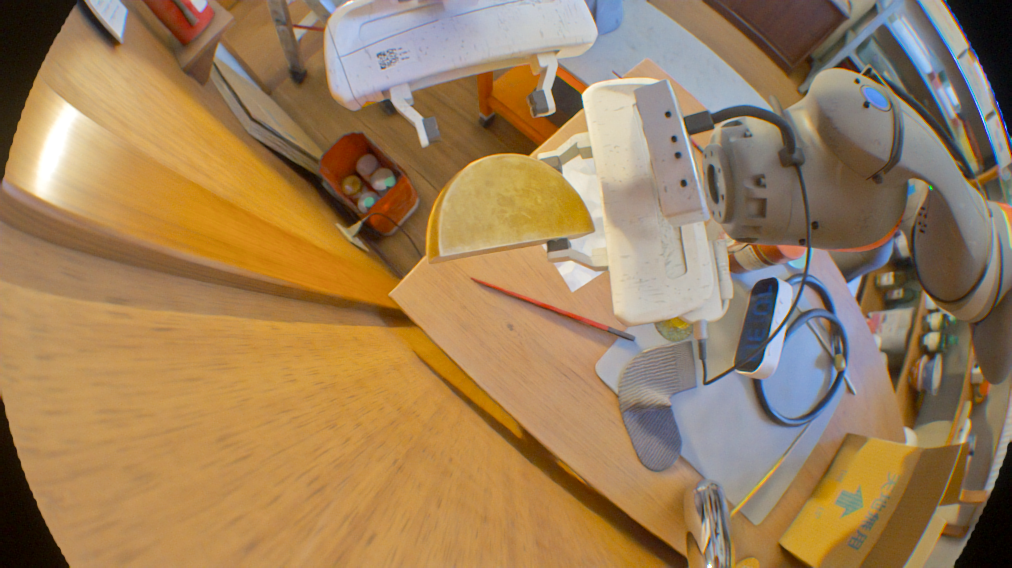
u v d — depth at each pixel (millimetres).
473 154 1312
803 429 476
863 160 131
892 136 109
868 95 118
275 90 1333
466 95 1344
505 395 475
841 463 441
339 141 1026
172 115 261
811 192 174
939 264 128
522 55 229
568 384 479
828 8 844
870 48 858
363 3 171
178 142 244
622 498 461
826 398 472
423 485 213
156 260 120
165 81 286
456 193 225
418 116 220
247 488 94
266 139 780
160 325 107
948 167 83
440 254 216
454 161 1306
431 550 154
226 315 169
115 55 125
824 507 406
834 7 800
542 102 234
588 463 467
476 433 419
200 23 399
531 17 205
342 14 171
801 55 1266
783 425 464
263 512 92
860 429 481
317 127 1311
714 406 478
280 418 149
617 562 337
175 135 244
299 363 211
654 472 467
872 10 673
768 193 188
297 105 1323
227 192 308
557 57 242
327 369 241
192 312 138
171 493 60
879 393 492
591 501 554
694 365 480
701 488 424
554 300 492
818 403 482
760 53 1473
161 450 68
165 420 79
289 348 214
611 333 483
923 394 689
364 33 188
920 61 468
